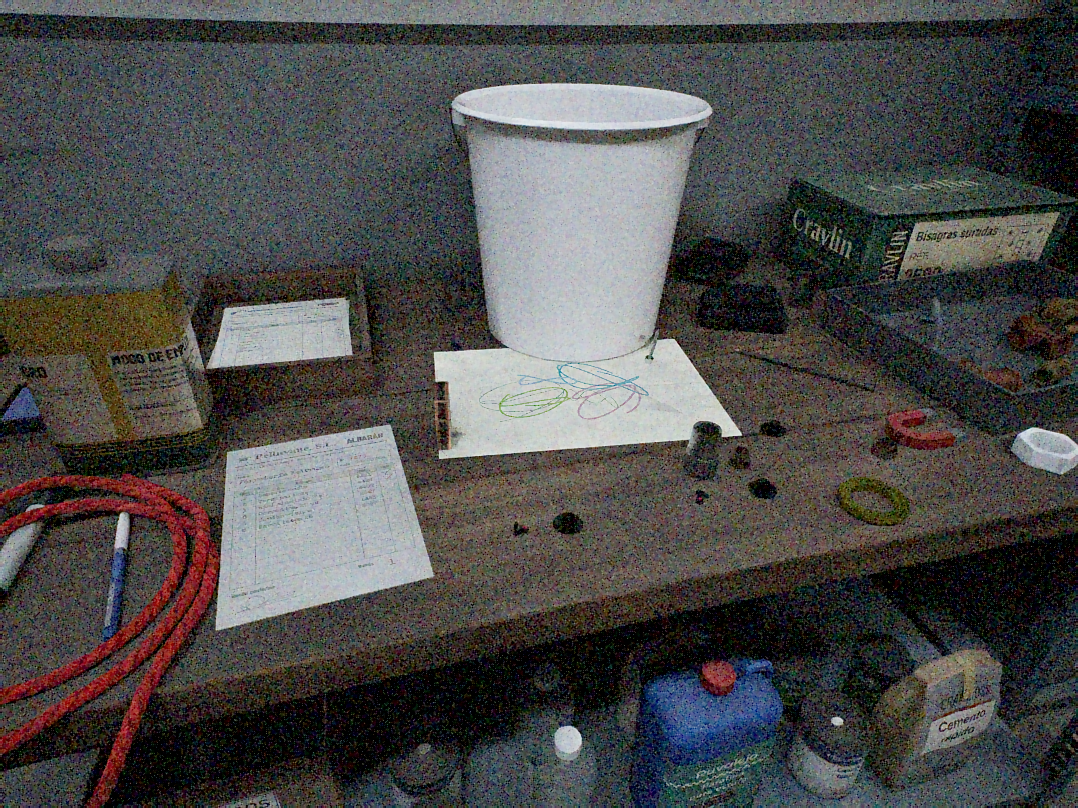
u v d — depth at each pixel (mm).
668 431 669
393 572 505
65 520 550
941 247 910
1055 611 1148
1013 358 812
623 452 641
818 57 987
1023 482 615
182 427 578
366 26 817
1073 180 1233
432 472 609
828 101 1026
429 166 919
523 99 833
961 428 686
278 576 500
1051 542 1530
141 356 538
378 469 609
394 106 870
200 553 498
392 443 642
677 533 548
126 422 564
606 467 620
